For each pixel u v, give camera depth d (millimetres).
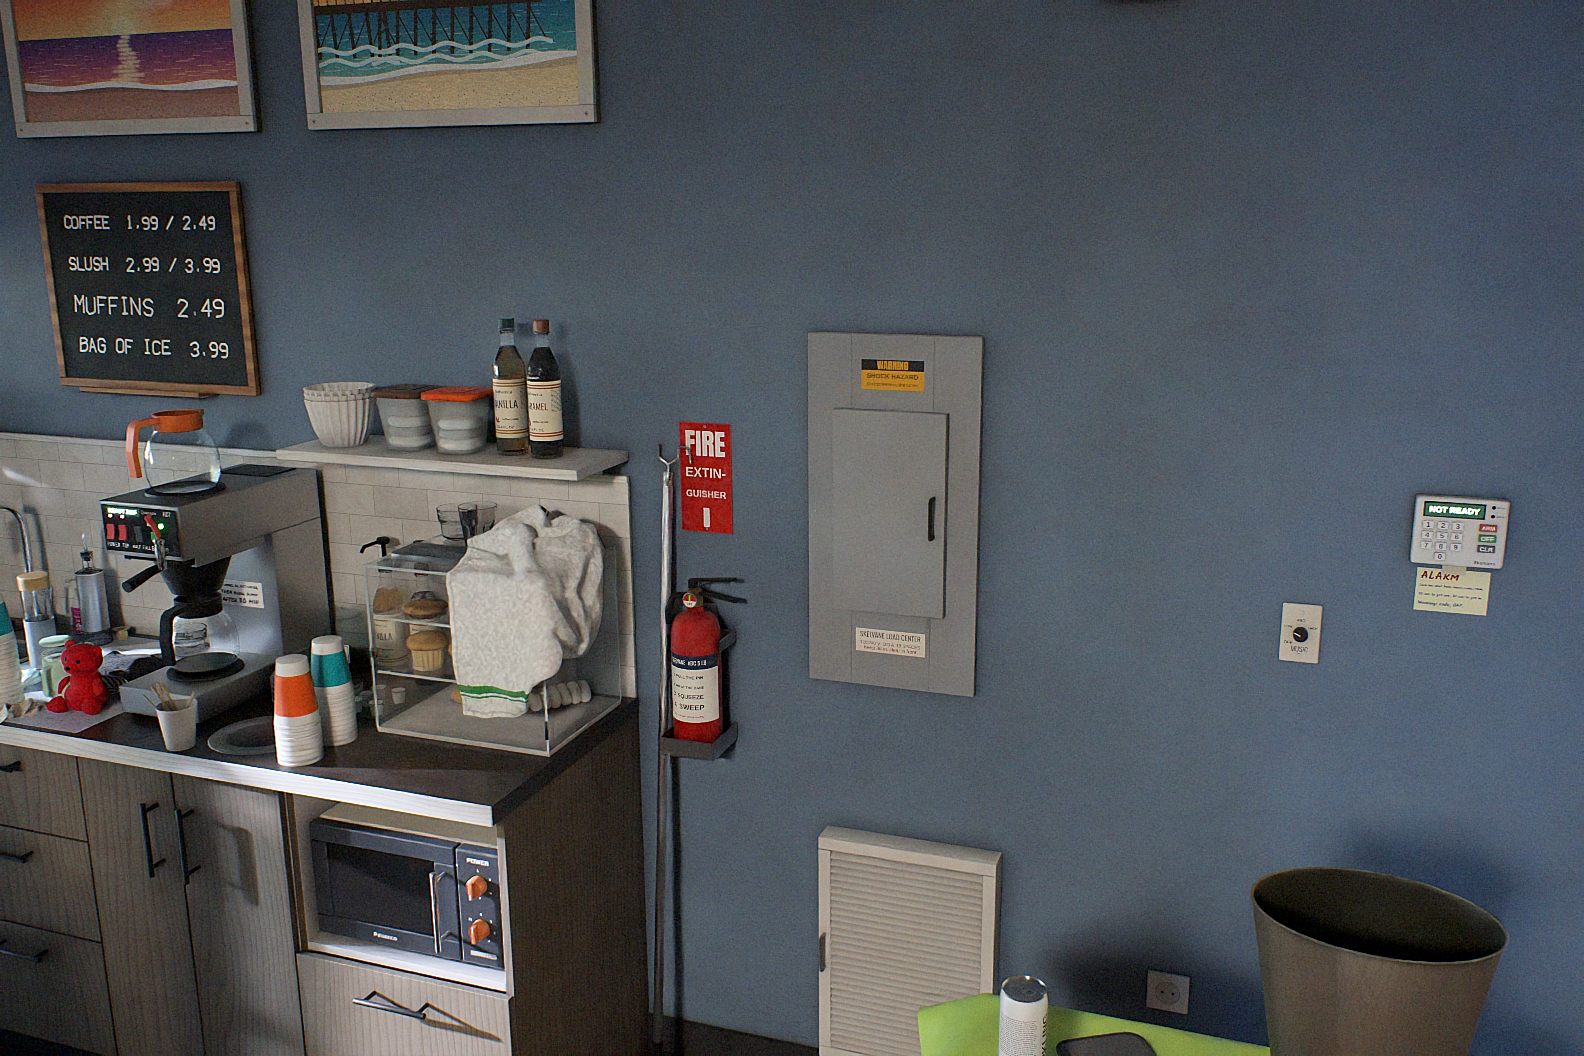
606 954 3108
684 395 2954
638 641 3130
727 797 3140
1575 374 2363
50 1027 3221
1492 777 2556
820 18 2674
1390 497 2509
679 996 3311
